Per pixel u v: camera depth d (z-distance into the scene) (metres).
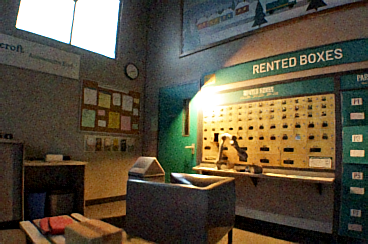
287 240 2.357
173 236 1.518
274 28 2.789
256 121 2.893
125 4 4.118
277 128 2.693
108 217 3.026
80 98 3.473
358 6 2.133
